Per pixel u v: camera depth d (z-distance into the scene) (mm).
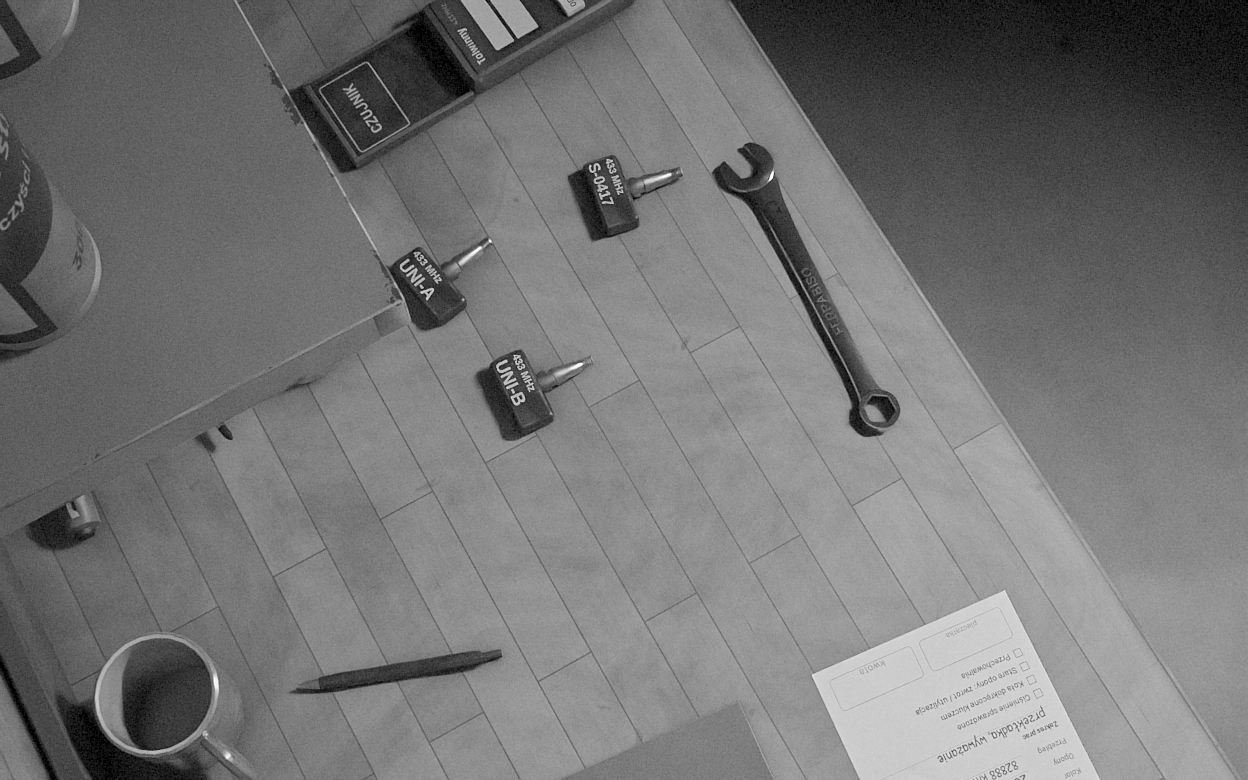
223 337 609
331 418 1337
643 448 1328
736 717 1266
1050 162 2383
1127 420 2277
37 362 606
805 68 2426
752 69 1420
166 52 641
